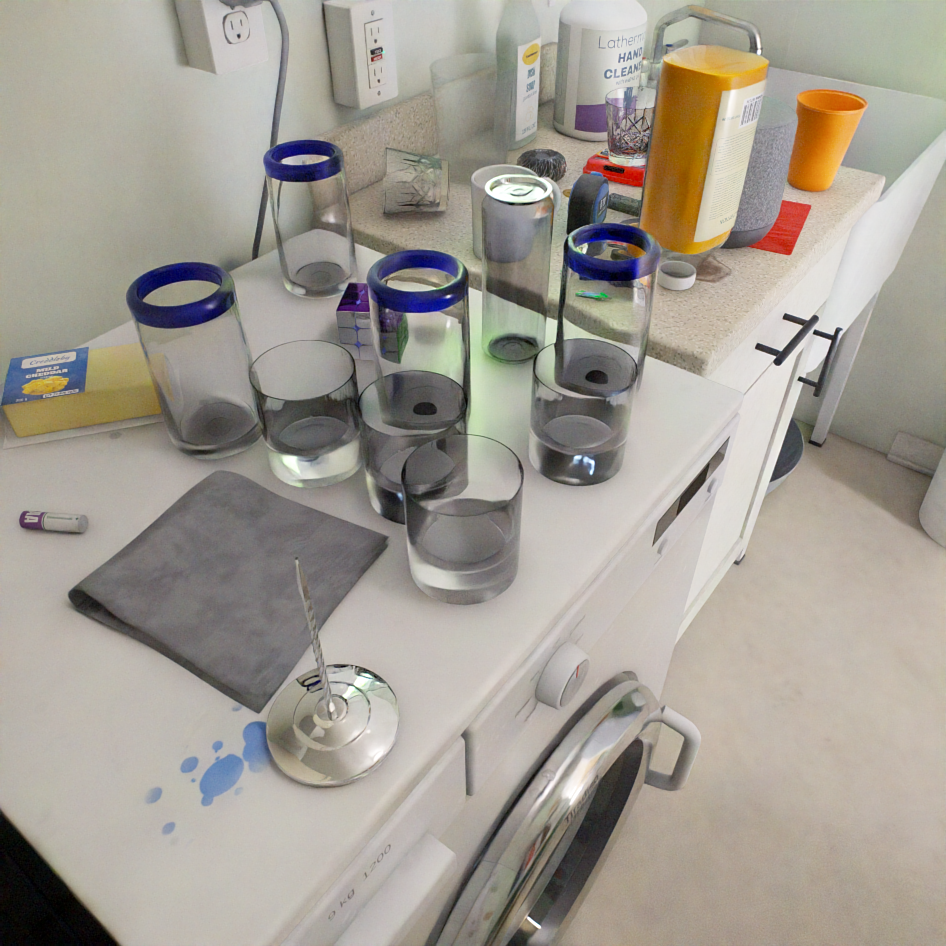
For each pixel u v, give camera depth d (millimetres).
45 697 534
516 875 686
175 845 462
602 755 752
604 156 1195
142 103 866
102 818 474
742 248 1022
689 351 854
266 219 1065
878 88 1644
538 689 615
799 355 1368
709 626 1709
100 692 536
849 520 1939
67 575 611
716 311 910
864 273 1439
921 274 1825
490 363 818
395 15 1097
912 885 1322
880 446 2117
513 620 580
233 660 546
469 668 550
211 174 971
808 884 1323
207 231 1000
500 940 694
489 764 604
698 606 1582
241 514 643
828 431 2188
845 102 1121
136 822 472
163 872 451
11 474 696
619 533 644
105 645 564
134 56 839
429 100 1189
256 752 503
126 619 569
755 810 1415
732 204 866
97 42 804
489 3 1237
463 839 646
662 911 1293
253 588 594
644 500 671
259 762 500
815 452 2124
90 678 544
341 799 482
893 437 2081
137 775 493
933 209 1739
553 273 975
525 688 597
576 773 729
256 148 1007
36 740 511
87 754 504
